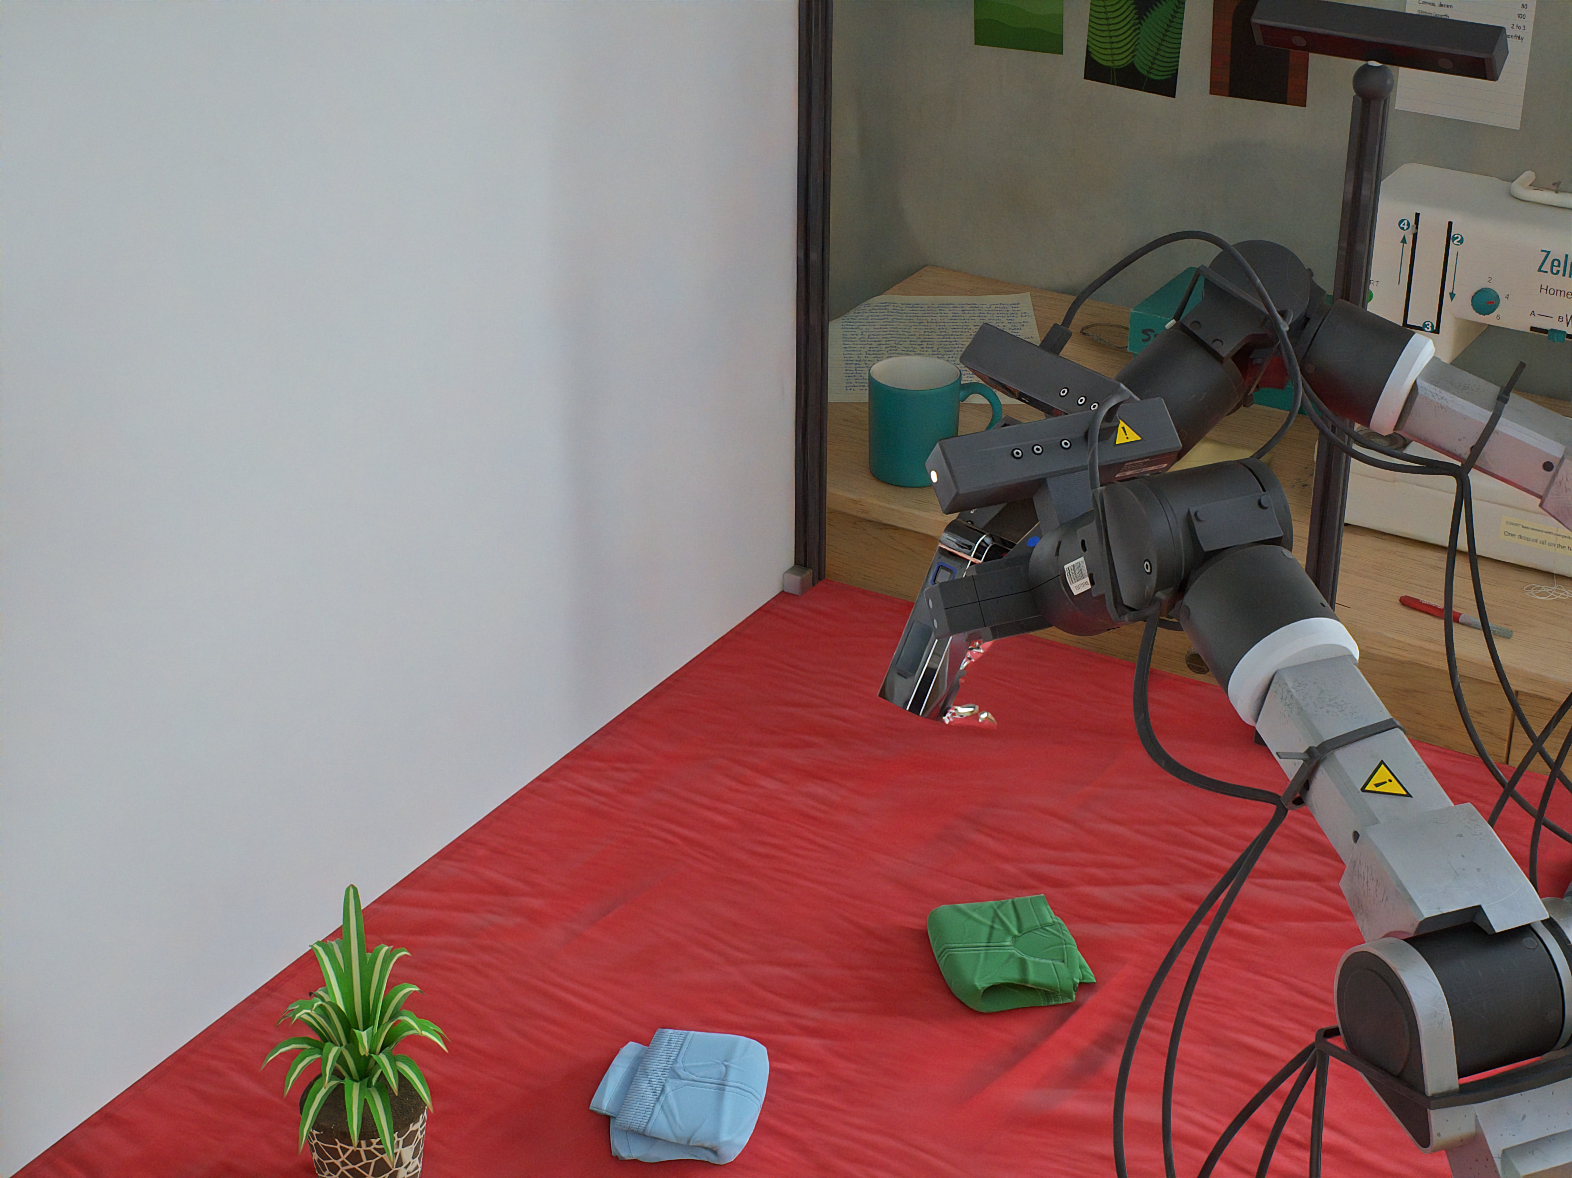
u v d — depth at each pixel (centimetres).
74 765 161.2
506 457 192.5
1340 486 201.3
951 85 286.6
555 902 191.6
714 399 215.7
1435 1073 106.7
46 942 162.9
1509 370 267.0
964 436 134.7
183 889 172.9
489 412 189.4
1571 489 147.9
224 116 159.0
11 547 152.4
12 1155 164.8
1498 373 267.7
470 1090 172.9
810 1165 166.7
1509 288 225.2
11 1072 162.9
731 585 225.4
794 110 215.6
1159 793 204.9
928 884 193.9
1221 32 268.5
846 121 294.9
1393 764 114.1
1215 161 274.4
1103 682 219.7
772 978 183.7
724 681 219.5
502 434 191.4
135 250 155.3
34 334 150.0
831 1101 172.2
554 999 181.5
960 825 200.8
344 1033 157.7
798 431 228.2
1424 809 112.6
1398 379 149.9
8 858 158.3
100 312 154.0
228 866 176.3
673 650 219.6
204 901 175.0
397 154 173.7
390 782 189.8
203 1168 166.1
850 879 194.4
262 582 172.3
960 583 134.8
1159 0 270.6
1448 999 107.2
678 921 189.6
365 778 187.1
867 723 213.7
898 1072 174.8
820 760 208.8
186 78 155.5
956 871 195.4
